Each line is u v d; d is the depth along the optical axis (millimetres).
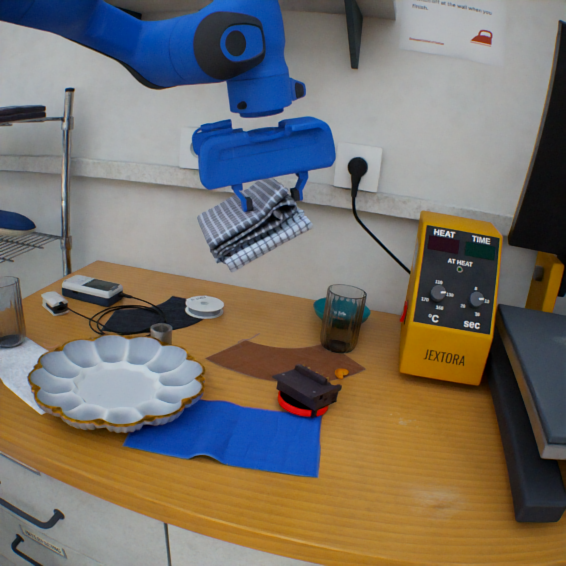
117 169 1058
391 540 445
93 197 1123
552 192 652
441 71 864
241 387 702
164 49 561
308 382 657
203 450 543
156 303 952
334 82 921
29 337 758
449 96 875
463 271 721
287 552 448
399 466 561
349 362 800
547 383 516
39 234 1128
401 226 973
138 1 827
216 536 465
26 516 550
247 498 492
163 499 474
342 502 498
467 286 714
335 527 461
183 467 527
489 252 720
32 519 549
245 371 743
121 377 669
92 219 1141
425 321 712
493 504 493
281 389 667
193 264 1108
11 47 1062
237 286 1083
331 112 940
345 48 896
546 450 420
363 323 958
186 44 535
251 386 707
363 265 1015
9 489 603
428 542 441
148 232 1113
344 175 928
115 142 1069
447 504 497
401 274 1001
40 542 631
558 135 587
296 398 650
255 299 1022
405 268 942
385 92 904
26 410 574
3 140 1146
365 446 596
